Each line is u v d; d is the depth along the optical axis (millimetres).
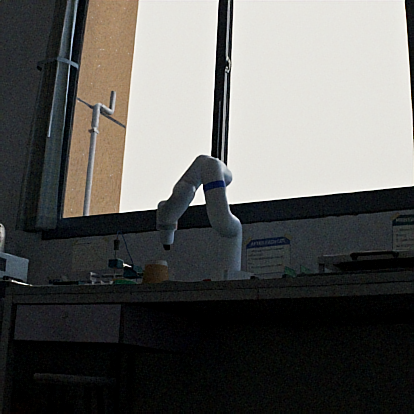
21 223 3469
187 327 2500
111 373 3017
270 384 2707
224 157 3149
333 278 1864
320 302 2215
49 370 3260
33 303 2364
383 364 2512
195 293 2061
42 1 4003
